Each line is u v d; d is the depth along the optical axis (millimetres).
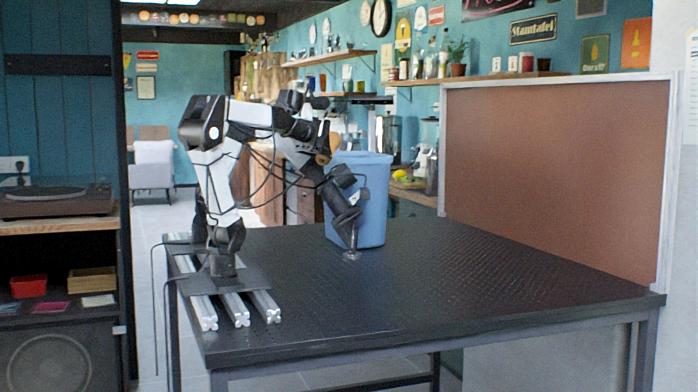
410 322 1388
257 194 7269
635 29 2648
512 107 2188
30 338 2459
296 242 2179
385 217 2096
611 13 2780
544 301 1534
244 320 1356
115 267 2958
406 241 2198
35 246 2931
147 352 3546
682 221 1709
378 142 4614
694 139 1659
